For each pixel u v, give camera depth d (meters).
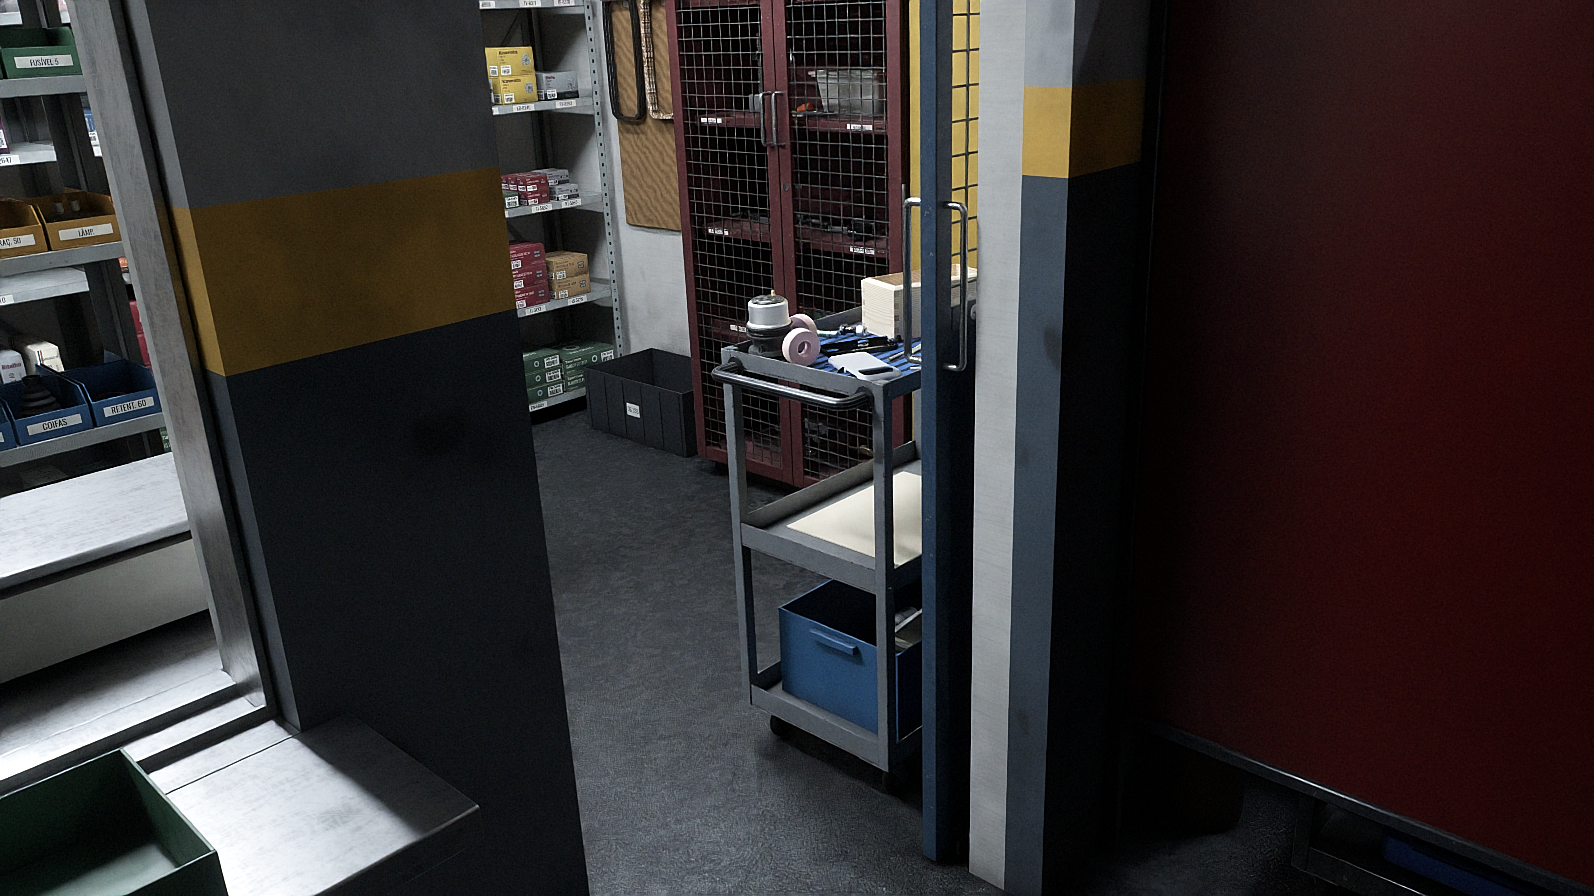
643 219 4.592
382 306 0.941
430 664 1.044
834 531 2.438
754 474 4.001
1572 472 1.513
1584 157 1.411
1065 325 1.721
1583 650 1.563
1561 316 1.473
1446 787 1.741
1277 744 1.911
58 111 2.406
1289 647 1.849
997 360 1.811
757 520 2.458
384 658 1.009
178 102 0.802
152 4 0.778
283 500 0.914
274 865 0.811
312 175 0.878
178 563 1.121
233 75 0.824
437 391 0.993
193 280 0.853
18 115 3.511
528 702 1.135
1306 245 1.660
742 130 3.908
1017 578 1.904
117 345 2.577
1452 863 1.900
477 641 1.076
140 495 1.184
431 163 0.946
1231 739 1.967
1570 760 1.613
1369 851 2.029
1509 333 1.518
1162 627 1.997
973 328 1.934
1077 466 1.837
